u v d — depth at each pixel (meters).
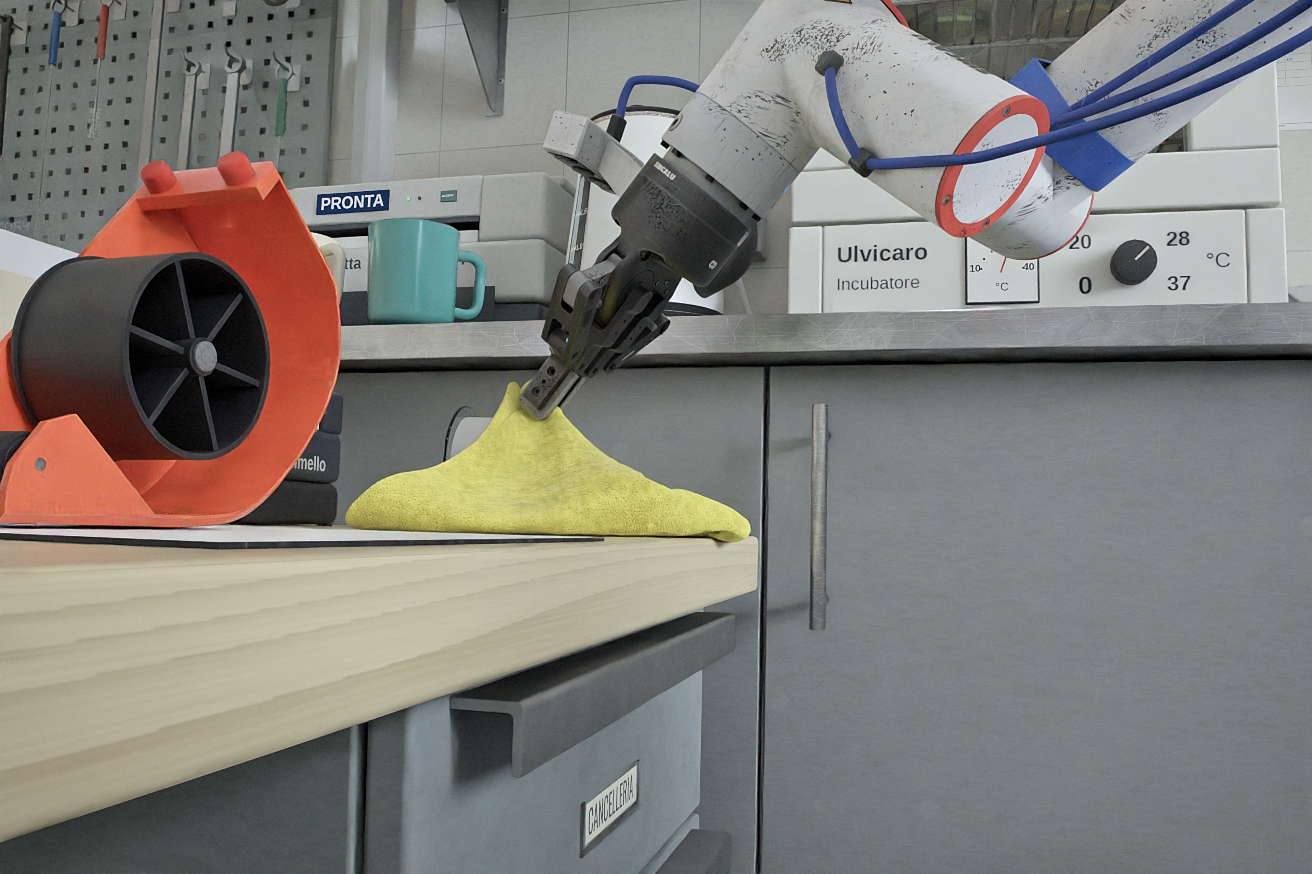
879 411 0.824
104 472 0.331
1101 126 0.483
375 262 0.920
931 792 0.791
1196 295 0.840
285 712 0.211
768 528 0.838
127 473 0.415
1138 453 0.774
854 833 0.802
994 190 0.553
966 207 0.547
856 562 0.819
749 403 0.850
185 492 0.418
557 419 0.662
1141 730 0.758
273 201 0.423
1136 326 0.744
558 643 0.366
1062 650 0.776
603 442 0.878
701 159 0.600
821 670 0.819
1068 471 0.785
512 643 0.326
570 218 1.122
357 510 0.571
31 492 0.305
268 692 0.206
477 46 1.504
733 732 0.832
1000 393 0.802
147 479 0.425
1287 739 0.733
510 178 1.060
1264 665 0.741
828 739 0.813
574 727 0.379
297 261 0.445
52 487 0.312
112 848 0.336
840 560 0.822
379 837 0.315
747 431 0.849
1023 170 0.559
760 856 0.838
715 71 0.611
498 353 0.865
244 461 0.430
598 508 0.581
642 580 0.471
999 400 0.802
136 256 0.379
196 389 0.387
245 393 0.418
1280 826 0.729
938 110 0.523
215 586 0.190
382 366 0.932
